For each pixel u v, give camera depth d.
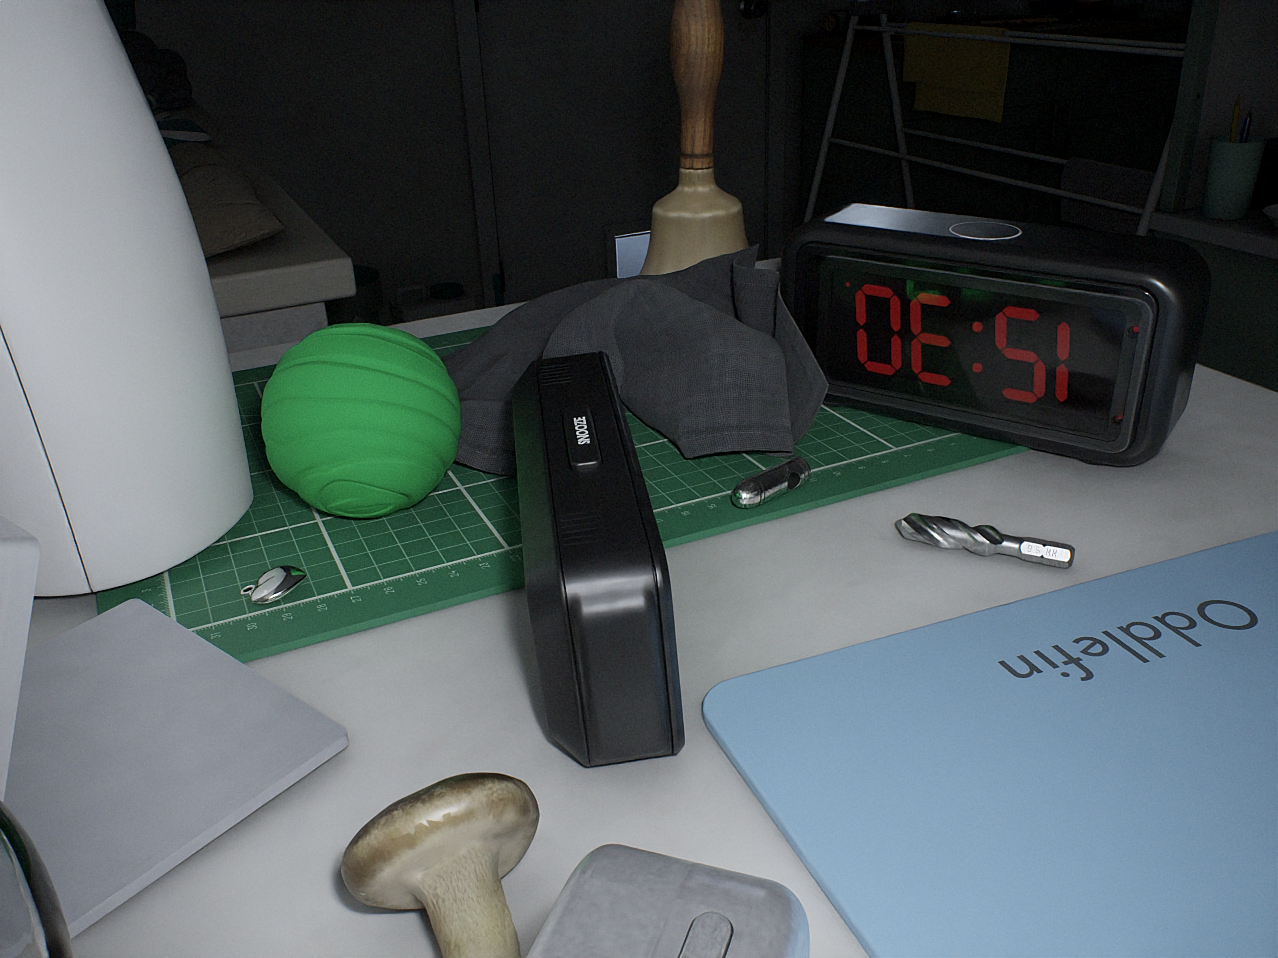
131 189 0.324
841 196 3.468
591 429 0.292
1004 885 0.222
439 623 0.324
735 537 0.362
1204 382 0.461
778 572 0.341
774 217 3.662
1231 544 0.336
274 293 0.973
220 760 0.263
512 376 0.472
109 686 0.290
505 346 0.491
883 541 0.355
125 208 0.321
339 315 2.907
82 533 0.326
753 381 0.404
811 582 0.335
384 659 0.309
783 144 3.573
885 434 0.421
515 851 0.225
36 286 0.302
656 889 0.148
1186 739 0.258
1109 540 0.349
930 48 2.224
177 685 0.289
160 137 0.344
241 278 0.957
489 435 0.403
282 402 0.346
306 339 0.364
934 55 2.218
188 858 0.244
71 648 0.306
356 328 0.357
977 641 0.297
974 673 0.284
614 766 0.265
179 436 0.340
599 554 0.240
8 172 0.294
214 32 2.793
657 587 0.238
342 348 0.347
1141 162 3.626
